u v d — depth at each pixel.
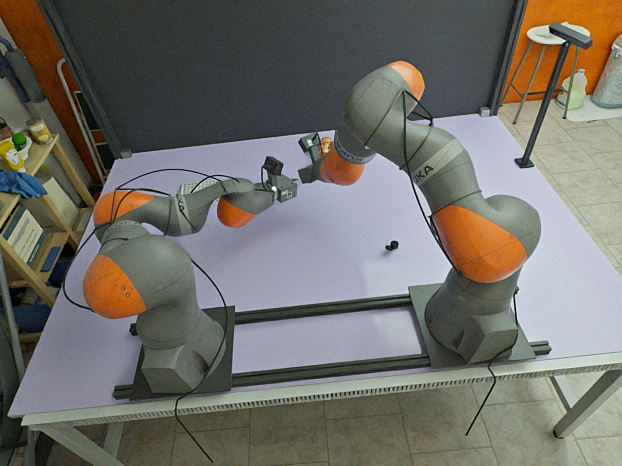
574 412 1.579
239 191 1.362
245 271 1.490
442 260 1.445
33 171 1.886
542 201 1.601
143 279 0.913
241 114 1.983
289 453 1.785
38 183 1.840
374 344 1.246
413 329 1.269
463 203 0.906
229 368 1.195
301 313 1.316
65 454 1.866
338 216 1.645
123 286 0.899
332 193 1.745
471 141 1.911
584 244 1.438
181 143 2.074
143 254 0.926
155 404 1.181
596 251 1.412
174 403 1.178
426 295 1.307
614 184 2.755
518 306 1.292
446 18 1.734
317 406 1.914
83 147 3.023
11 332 1.459
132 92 1.870
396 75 0.944
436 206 0.954
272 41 1.753
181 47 1.746
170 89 1.872
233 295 1.421
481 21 1.753
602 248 2.396
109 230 1.132
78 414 1.181
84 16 1.637
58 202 2.233
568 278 1.347
